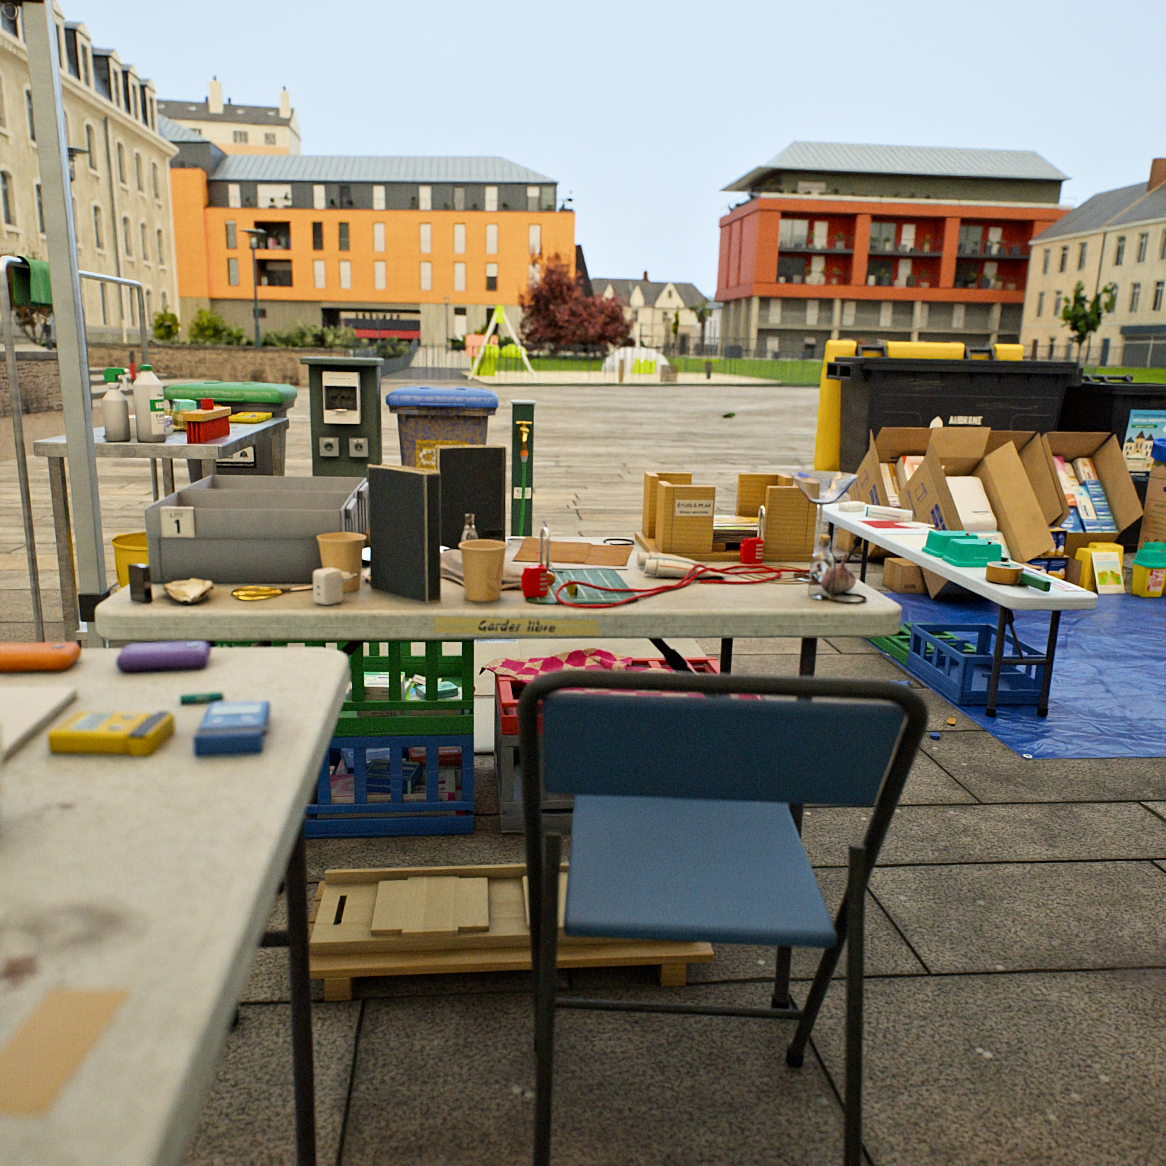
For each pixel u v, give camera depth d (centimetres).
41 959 63.3
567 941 183.4
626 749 109.8
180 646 119.6
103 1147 48.9
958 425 594.2
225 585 159.7
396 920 183.4
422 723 229.1
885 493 522.0
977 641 371.7
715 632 152.8
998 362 579.9
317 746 99.5
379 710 227.4
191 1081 54.9
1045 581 301.4
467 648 226.2
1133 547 608.0
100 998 59.7
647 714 105.6
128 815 82.4
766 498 187.5
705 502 185.3
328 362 434.4
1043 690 323.8
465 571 153.2
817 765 110.3
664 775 112.8
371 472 154.5
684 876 131.7
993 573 316.6
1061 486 521.7
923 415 591.8
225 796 86.2
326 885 196.8
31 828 79.9
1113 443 541.7
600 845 139.3
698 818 148.1
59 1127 50.1
